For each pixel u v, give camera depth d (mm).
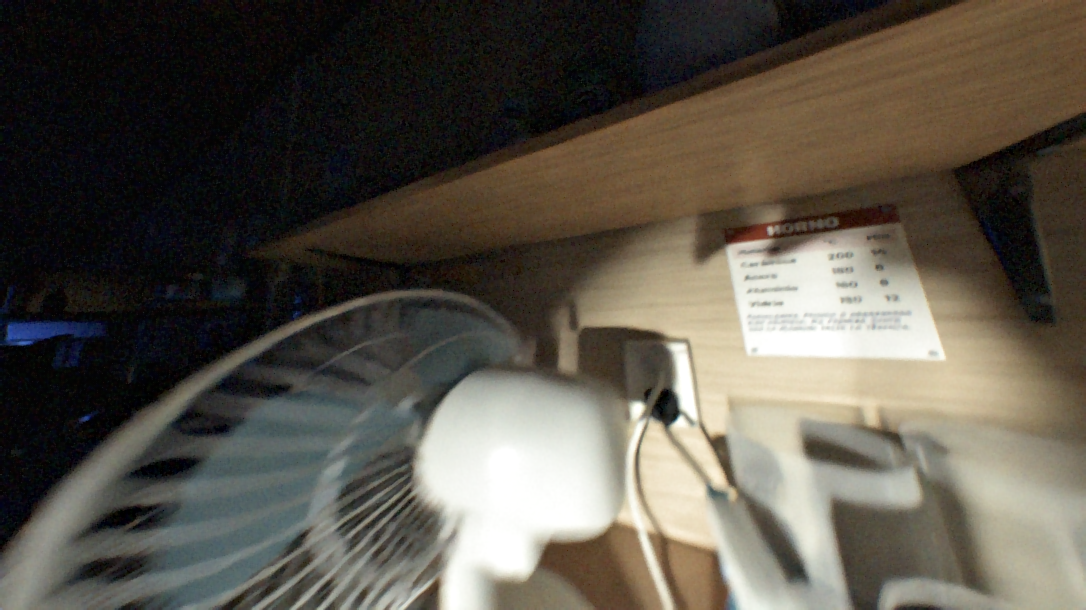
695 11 186
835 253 246
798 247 258
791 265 259
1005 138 180
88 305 1211
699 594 218
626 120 149
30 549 64
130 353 1567
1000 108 151
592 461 98
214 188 1231
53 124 1202
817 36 114
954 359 209
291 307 725
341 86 770
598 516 94
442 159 521
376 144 641
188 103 1120
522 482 97
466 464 106
